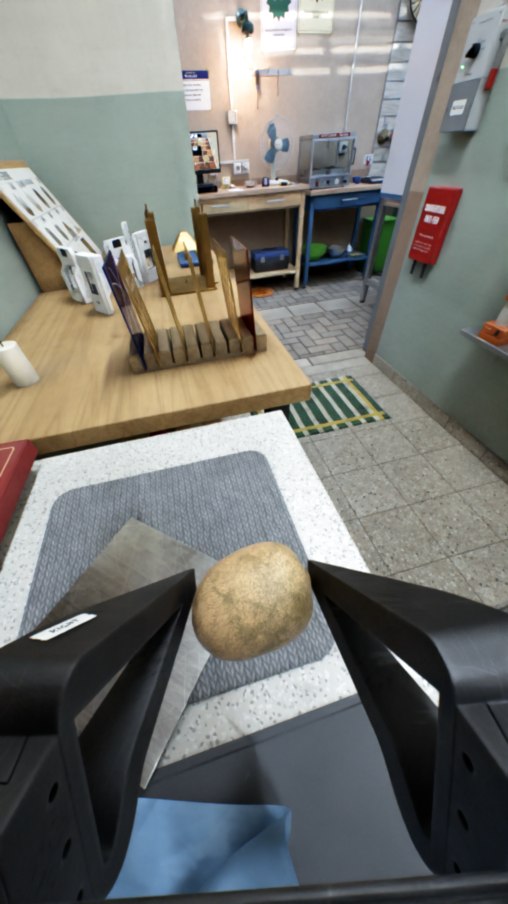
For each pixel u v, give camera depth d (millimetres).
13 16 833
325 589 103
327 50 2398
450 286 1387
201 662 216
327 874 154
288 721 196
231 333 546
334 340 2388
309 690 208
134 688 80
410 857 156
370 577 88
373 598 70
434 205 1332
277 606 94
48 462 383
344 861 156
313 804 170
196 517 309
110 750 67
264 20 2214
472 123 1110
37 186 952
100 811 61
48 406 473
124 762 65
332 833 163
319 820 166
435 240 1367
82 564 280
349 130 2784
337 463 1466
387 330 1881
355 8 2280
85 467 373
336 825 165
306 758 184
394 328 1815
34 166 1047
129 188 1149
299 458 364
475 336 1169
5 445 340
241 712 202
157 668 85
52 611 246
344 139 2515
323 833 163
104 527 307
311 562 117
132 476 354
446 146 1259
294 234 3239
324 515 306
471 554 1112
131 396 480
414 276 1579
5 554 295
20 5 823
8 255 782
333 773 179
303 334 2496
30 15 838
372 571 1089
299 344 2376
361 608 76
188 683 207
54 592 263
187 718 201
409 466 1428
